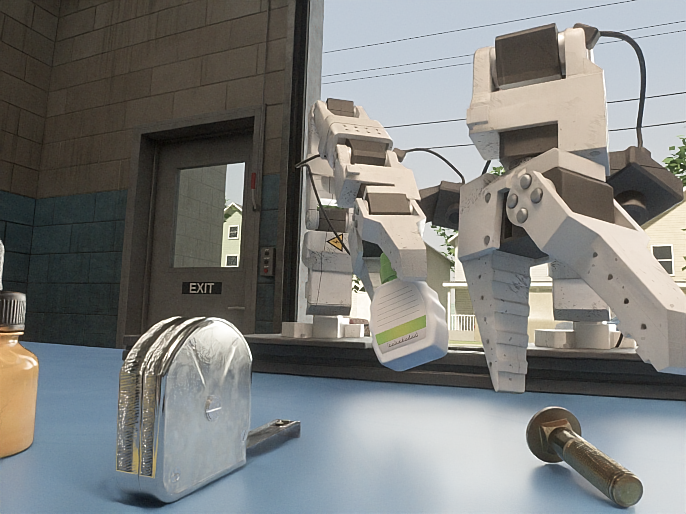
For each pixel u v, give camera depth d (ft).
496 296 0.736
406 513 0.474
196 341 0.517
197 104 10.037
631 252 0.560
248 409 0.612
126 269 10.176
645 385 1.249
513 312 0.737
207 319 0.539
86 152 11.131
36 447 0.651
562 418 0.655
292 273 8.693
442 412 1.024
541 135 0.717
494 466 0.639
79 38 11.744
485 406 1.109
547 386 1.336
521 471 0.618
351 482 0.564
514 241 0.699
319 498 0.509
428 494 0.529
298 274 8.731
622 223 0.650
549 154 0.660
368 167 1.306
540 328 57.138
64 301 10.831
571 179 0.633
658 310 0.491
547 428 0.641
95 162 10.976
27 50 11.410
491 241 0.718
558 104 0.706
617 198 0.832
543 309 57.667
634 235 0.606
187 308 10.156
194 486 0.508
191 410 0.506
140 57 10.846
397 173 1.317
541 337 1.537
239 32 9.858
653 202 0.822
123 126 10.778
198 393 0.518
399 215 1.104
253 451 0.683
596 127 0.671
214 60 10.014
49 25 11.944
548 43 0.747
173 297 10.328
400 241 0.999
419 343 0.937
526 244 0.707
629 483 0.489
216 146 10.376
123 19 11.225
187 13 10.471
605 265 0.553
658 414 1.032
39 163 11.715
